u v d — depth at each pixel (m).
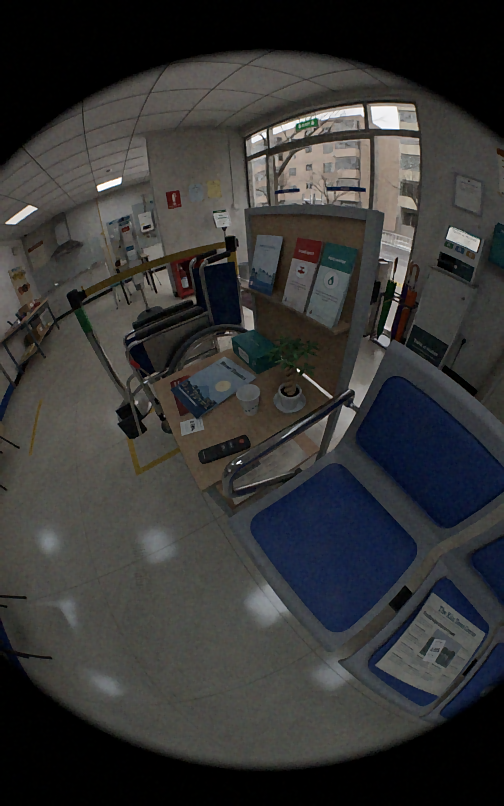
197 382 0.832
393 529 0.526
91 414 1.478
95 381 1.765
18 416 1.538
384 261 1.466
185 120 0.822
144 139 0.983
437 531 0.474
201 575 0.798
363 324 0.512
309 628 0.378
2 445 1.254
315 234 0.457
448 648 0.201
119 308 3.127
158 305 2.873
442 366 1.477
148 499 1.043
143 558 0.829
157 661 0.461
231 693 0.378
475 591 0.317
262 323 0.934
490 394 0.890
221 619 0.660
